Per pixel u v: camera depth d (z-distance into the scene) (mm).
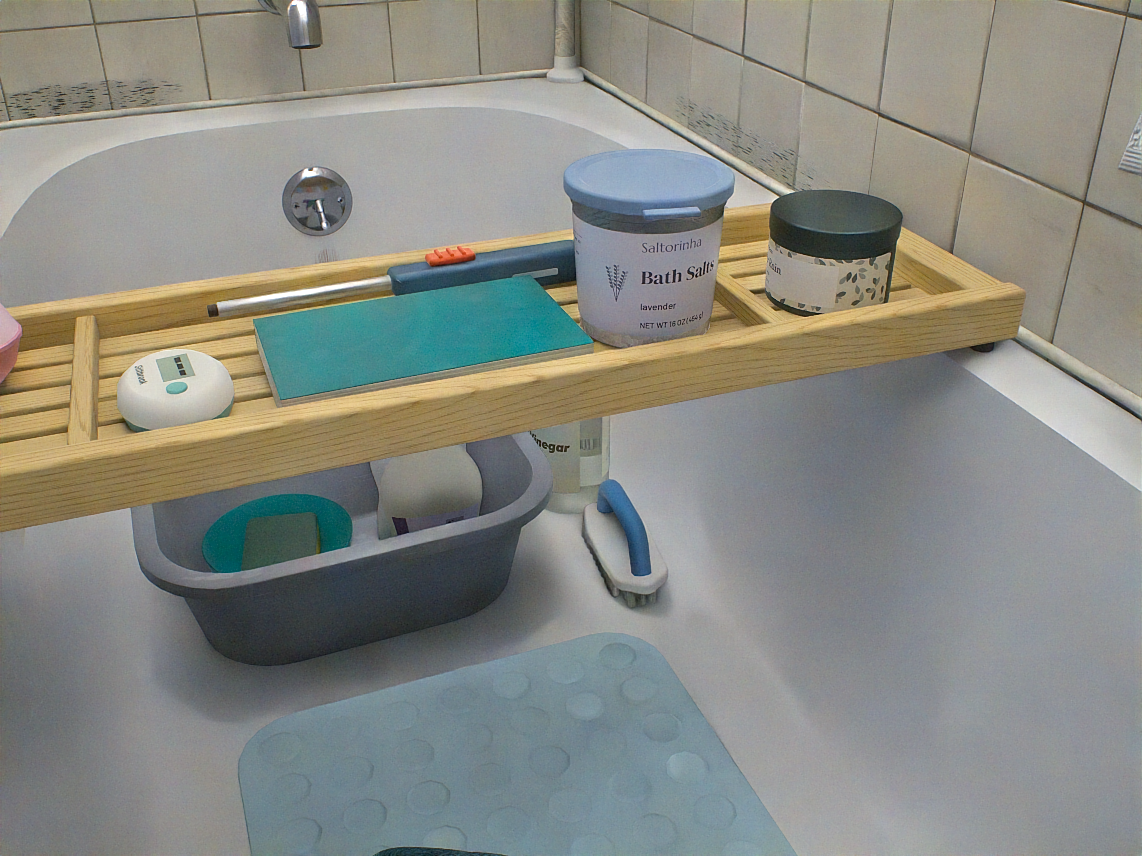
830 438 859
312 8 1099
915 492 764
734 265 782
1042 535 651
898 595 796
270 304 684
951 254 747
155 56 1228
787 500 930
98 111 1235
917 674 782
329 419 557
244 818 799
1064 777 653
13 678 656
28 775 633
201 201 1225
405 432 577
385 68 1325
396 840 775
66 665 787
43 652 739
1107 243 645
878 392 790
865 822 791
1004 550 684
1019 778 690
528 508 925
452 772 830
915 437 756
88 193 1120
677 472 1115
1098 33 622
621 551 1023
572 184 628
